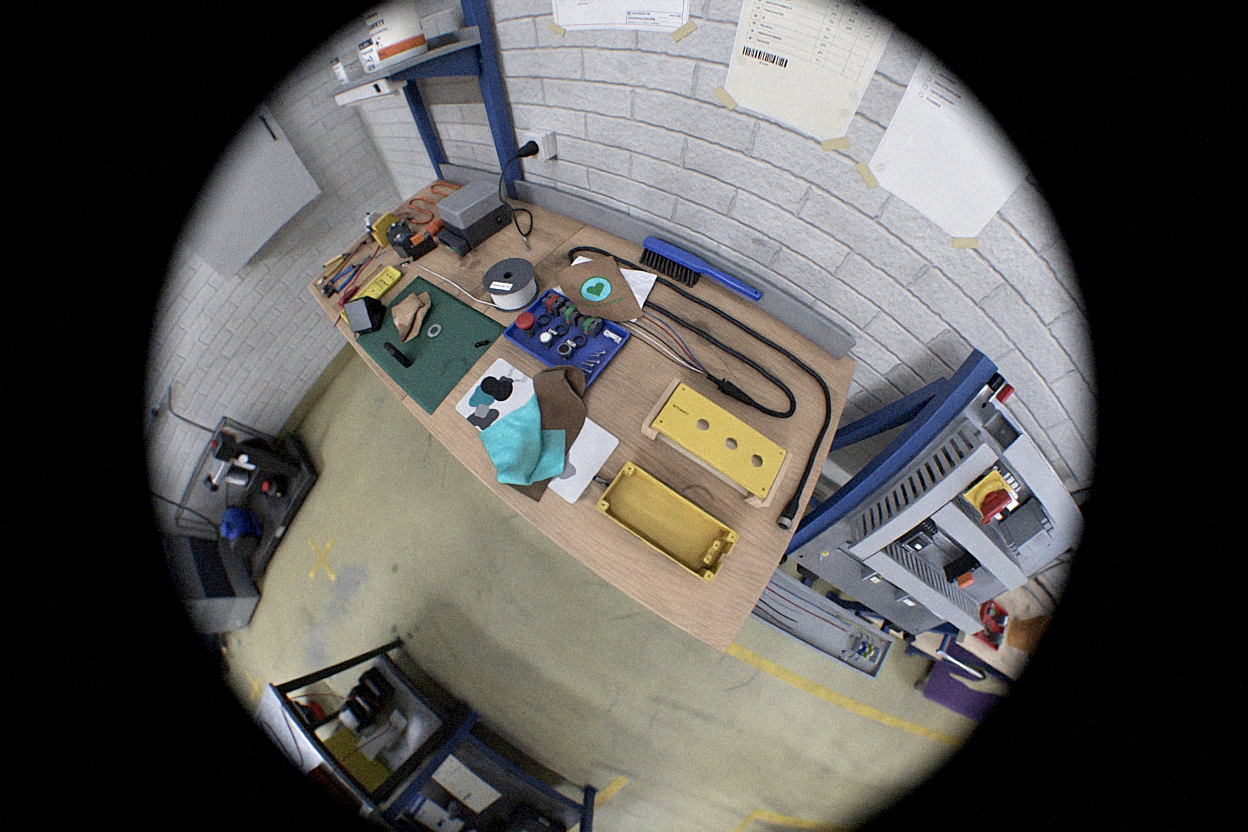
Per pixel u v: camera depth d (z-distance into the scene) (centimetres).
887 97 21.3
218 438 75.5
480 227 70.6
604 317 61.7
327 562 118.8
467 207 63.3
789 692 102.8
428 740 67.1
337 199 102.5
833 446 72.5
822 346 62.8
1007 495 23.3
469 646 111.1
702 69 33.3
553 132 59.5
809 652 110.0
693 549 48.1
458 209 62.9
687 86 37.3
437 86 57.2
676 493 47.6
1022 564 30.7
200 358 71.8
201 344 70.2
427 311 65.8
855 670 58.6
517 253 72.7
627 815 78.0
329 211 102.7
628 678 108.7
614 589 123.8
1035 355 27.9
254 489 106.3
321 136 73.9
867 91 22.5
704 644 114.3
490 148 74.2
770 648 112.2
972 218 24.9
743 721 98.6
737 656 111.6
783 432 56.0
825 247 48.9
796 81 27.5
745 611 44.4
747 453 47.7
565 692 105.4
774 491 46.3
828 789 75.4
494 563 126.2
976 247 27.3
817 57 22.5
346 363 164.0
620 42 34.0
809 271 55.6
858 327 57.2
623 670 110.1
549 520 49.9
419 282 69.7
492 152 75.5
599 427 55.8
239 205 53.9
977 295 32.2
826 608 68.1
